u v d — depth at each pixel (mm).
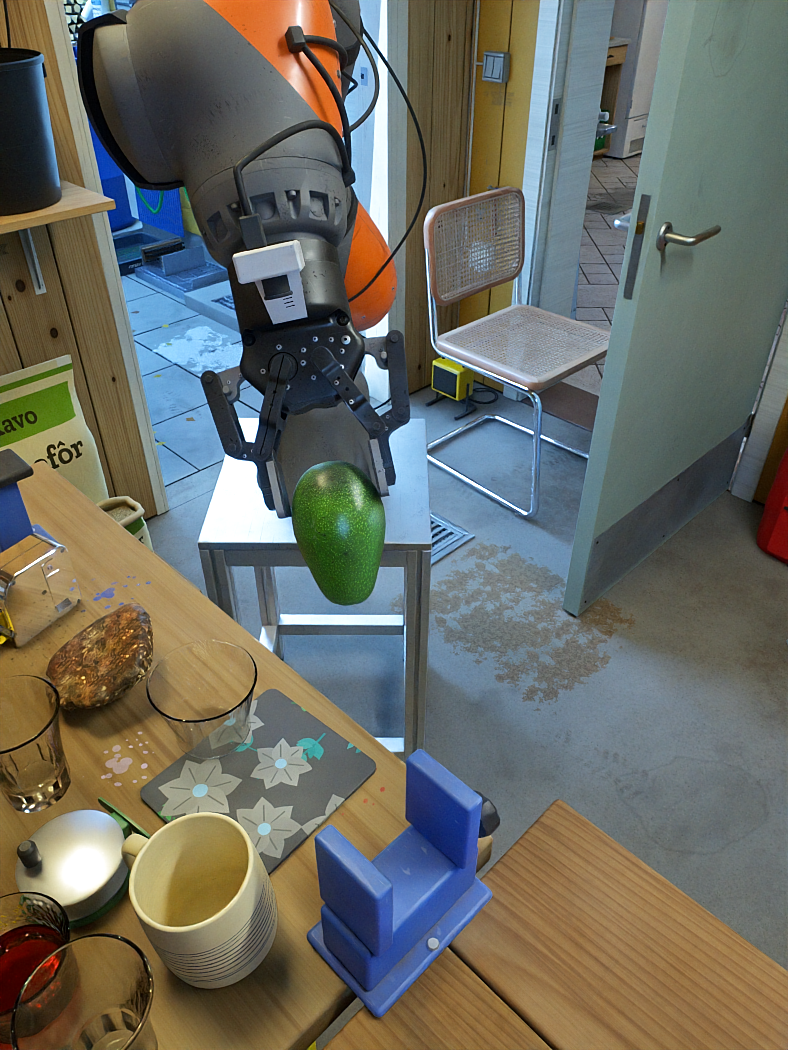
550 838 656
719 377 2098
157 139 505
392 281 1191
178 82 480
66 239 1919
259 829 656
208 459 2741
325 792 685
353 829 661
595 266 4311
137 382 2229
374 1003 548
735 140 1587
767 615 2137
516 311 2617
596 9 2397
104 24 494
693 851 1592
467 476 2669
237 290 511
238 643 832
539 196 2637
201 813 565
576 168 2672
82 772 705
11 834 657
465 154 2769
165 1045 534
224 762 709
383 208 2632
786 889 1530
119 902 611
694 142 1475
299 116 489
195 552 2341
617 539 2074
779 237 1974
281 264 435
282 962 577
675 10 1313
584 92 2527
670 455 2089
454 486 2621
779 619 2125
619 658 2010
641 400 1806
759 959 580
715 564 2306
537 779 1724
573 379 3241
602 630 2089
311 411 1273
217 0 469
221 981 548
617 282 4120
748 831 1627
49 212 1583
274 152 483
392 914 503
